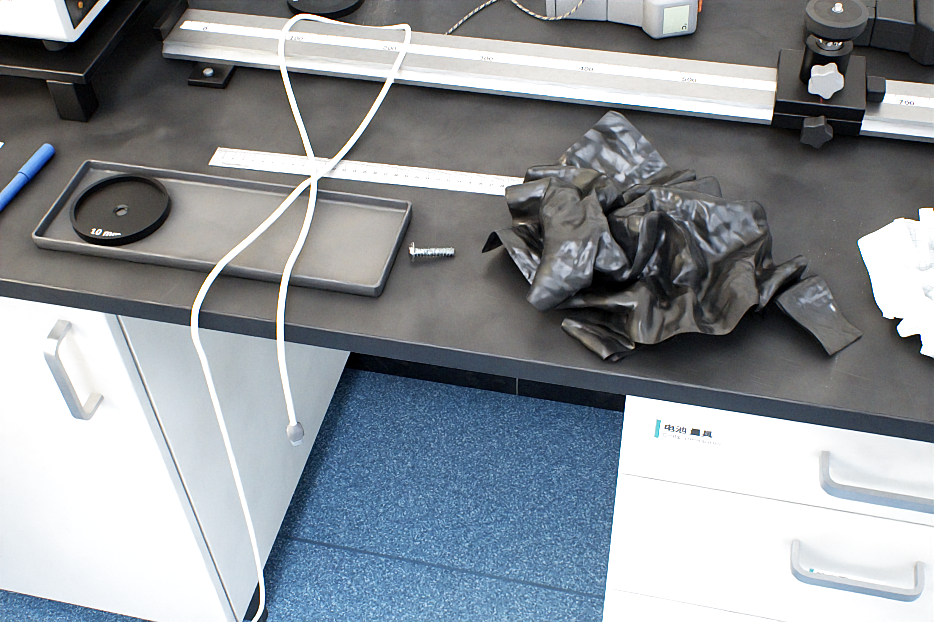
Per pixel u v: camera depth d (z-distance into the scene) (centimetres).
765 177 102.6
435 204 101.7
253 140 109.0
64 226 101.1
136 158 107.8
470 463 179.3
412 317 92.3
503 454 180.3
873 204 99.6
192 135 109.9
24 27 107.2
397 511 173.7
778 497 100.0
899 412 84.0
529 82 110.2
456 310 92.7
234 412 138.3
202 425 129.3
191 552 134.7
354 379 192.0
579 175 98.0
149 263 97.5
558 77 109.1
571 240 88.5
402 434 183.7
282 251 97.8
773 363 87.6
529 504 173.7
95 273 97.2
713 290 89.6
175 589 143.3
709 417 94.2
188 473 127.4
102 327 105.0
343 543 170.2
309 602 163.7
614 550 112.6
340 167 105.6
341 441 183.2
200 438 129.3
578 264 88.2
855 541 102.1
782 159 104.2
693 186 97.0
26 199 104.3
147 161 107.4
